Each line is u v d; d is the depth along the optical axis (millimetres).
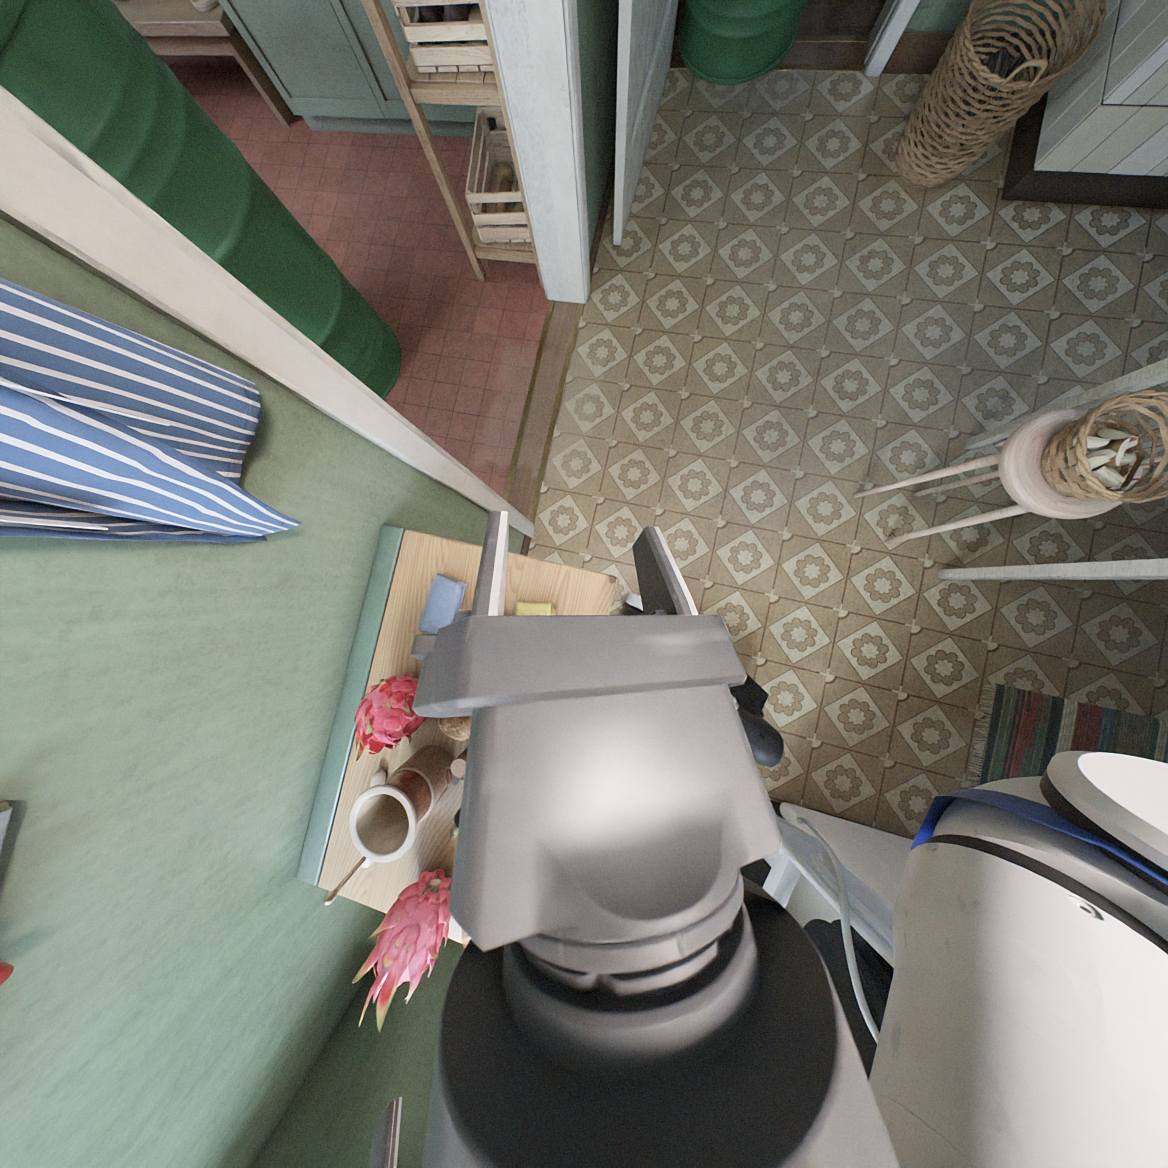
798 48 1225
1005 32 991
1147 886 92
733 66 1206
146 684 243
